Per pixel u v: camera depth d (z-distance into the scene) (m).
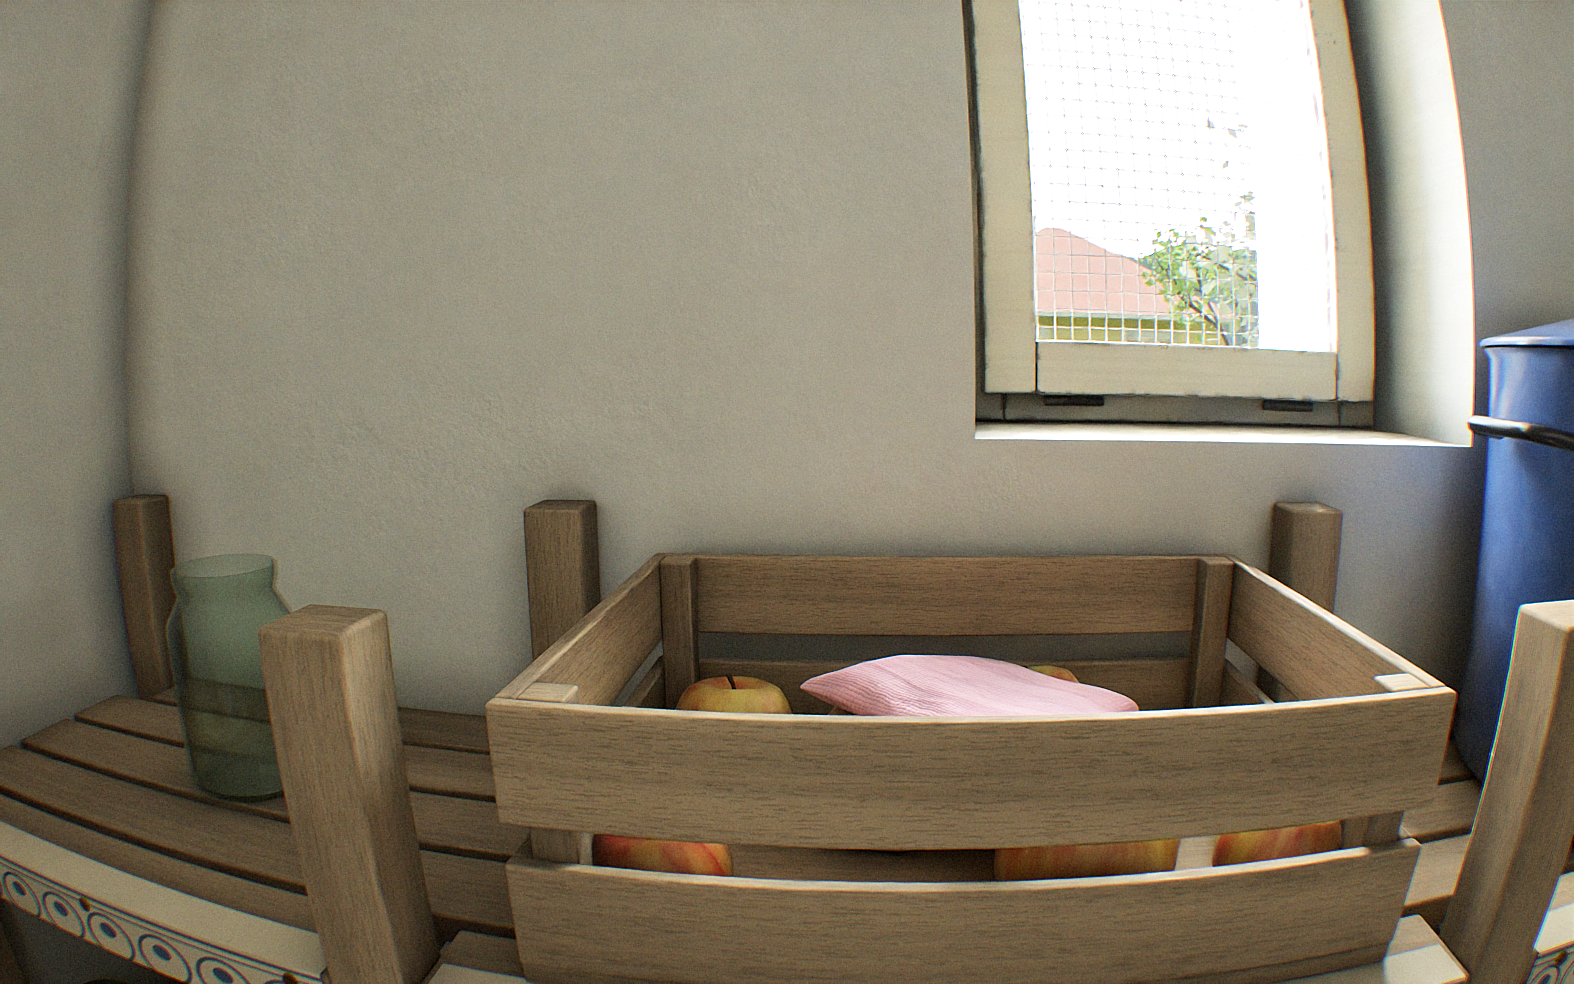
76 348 0.601
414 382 0.635
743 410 0.609
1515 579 0.405
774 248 0.593
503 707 0.326
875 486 0.605
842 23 0.568
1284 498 0.572
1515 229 0.518
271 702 0.312
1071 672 0.571
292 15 0.611
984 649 0.610
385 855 0.325
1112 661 0.568
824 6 0.568
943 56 0.564
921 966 0.320
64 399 0.590
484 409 0.630
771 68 0.578
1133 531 0.588
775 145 0.585
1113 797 0.303
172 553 0.678
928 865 0.425
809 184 0.585
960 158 0.572
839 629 0.585
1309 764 0.293
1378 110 0.638
